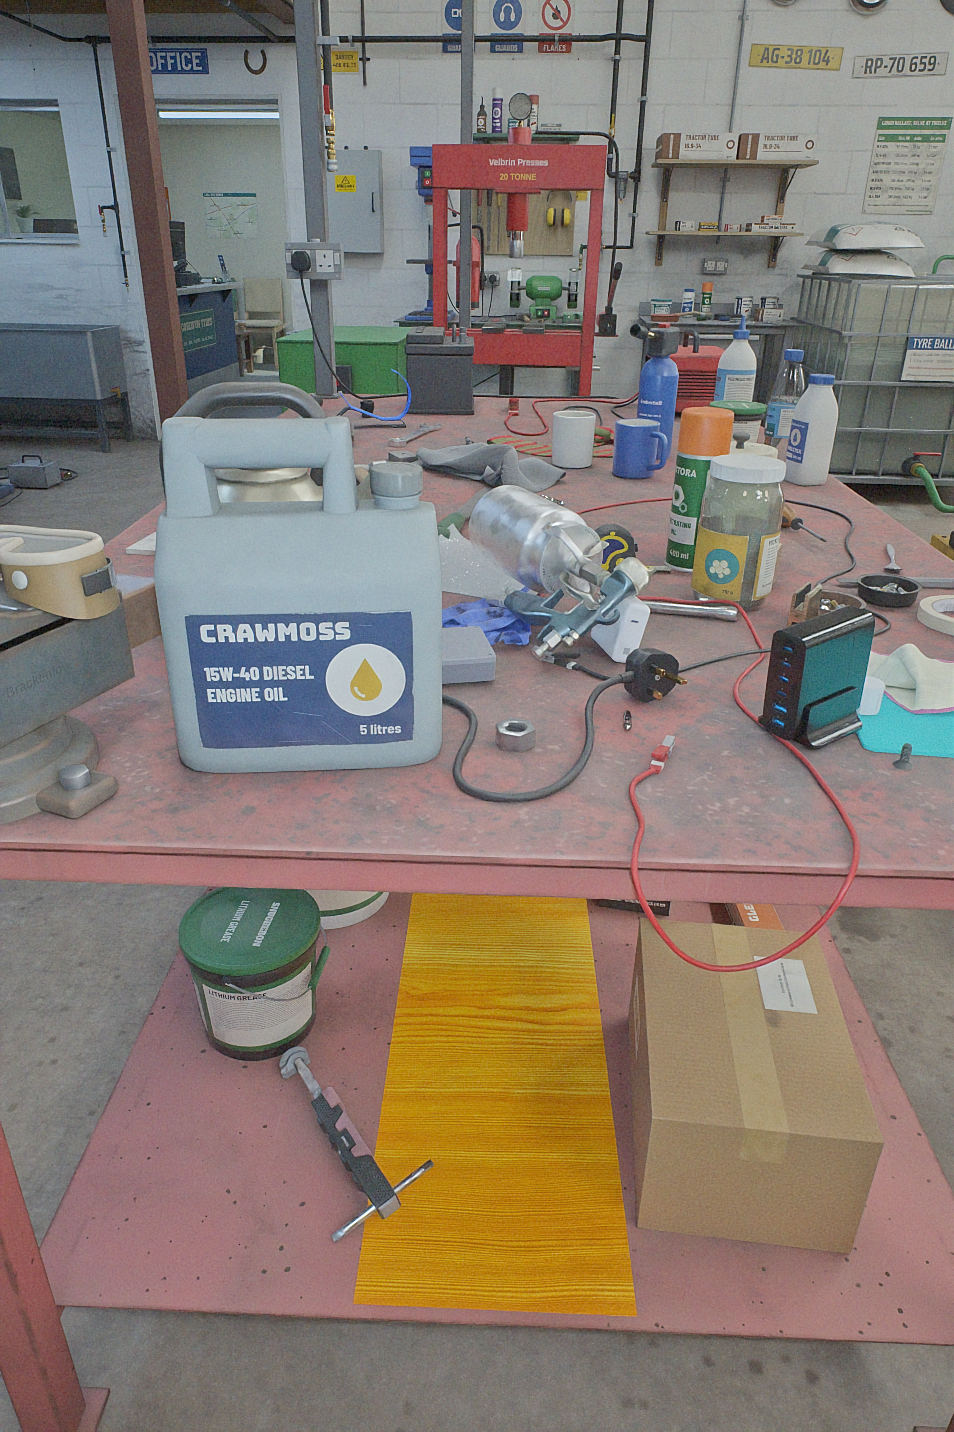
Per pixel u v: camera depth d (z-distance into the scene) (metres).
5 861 0.704
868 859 0.650
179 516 0.685
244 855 0.657
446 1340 1.197
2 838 0.660
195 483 0.677
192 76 5.632
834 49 5.310
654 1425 1.113
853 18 5.244
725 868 0.646
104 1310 1.226
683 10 5.292
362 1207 1.145
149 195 3.562
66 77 5.690
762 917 1.582
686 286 5.911
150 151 3.497
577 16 5.345
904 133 5.458
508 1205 1.149
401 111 5.622
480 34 5.421
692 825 0.686
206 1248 1.096
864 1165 1.033
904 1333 1.019
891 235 4.830
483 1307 1.038
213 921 1.338
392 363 3.815
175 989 1.476
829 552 1.313
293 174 5.818
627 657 0.867
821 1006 1.198
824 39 5.297
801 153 5.228
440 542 1.306
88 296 6.237
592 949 1.572
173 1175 1.181
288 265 2.402
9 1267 0.927
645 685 0.860
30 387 6.058
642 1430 1.109
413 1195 1.160
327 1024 1.413
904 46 5.281
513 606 0.989
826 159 5.550
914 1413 1.128
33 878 0.710
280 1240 1.106
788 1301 1.049
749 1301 1.048
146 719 0.828
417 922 1.628
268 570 0.677
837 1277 1.074
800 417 1.651
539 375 6.220
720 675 0.929
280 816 0.690
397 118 5.640
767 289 5.880
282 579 0.677
